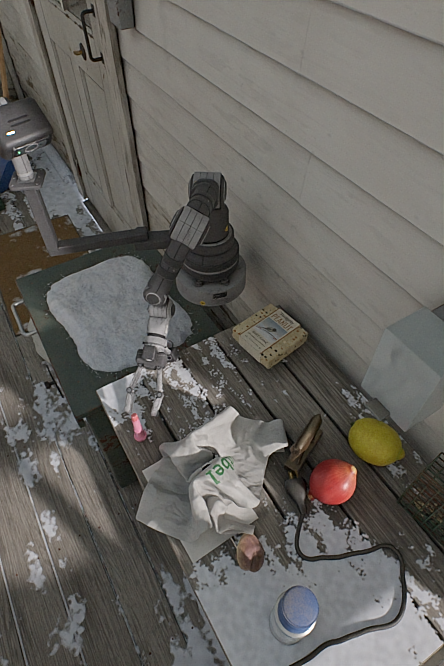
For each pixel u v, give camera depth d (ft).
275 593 2.204
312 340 3.210
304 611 1.736
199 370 3.052
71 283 4.377
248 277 3.819
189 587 4.474
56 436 5.537
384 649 2.057
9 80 10.248
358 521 2.416
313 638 2.086
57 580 4.537
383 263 2.330
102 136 6.141
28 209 8.535
